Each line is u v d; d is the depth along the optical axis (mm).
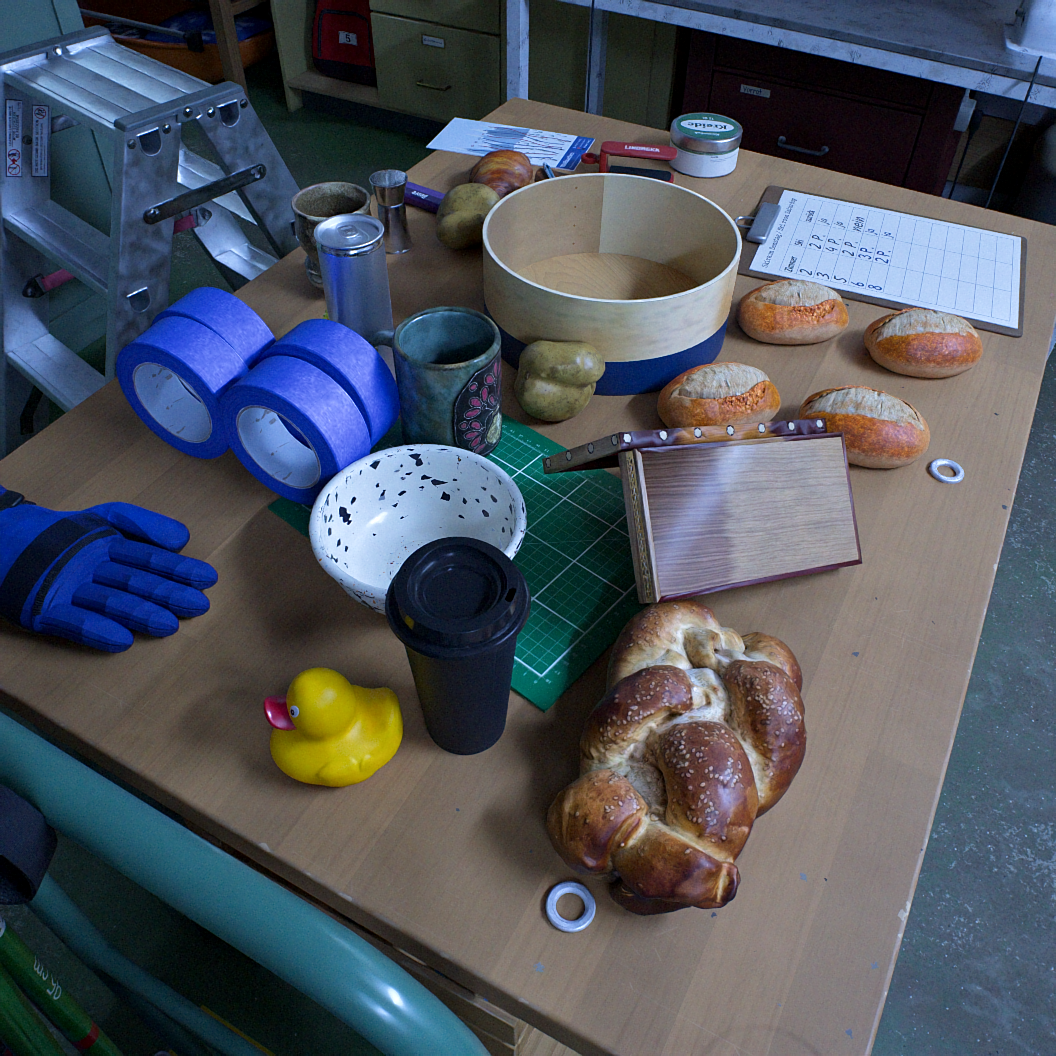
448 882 551
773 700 559
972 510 775
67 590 655
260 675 652
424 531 744
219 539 742
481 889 548
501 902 543
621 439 629
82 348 2196
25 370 1664
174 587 671
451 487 746
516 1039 895
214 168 1703
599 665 662
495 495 724
